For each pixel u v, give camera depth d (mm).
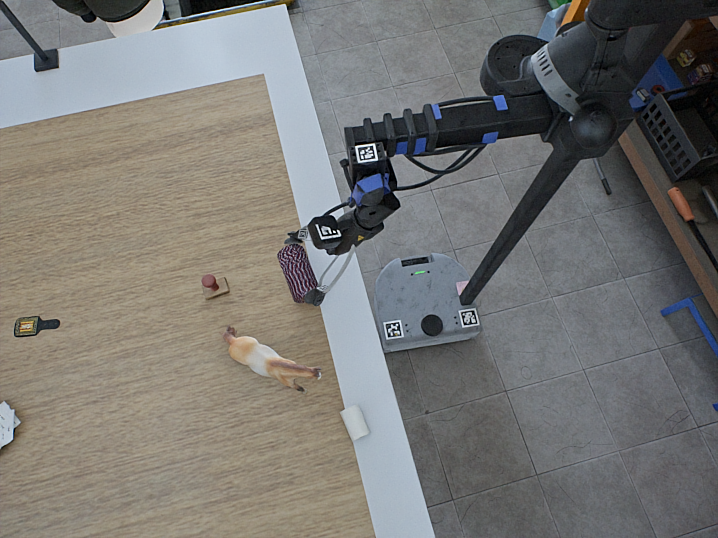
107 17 1677
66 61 1226
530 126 739
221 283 983
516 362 1676
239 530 835
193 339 959
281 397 916
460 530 1492
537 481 1539
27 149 1129
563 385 1646
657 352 1682
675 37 1730
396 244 1846
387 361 1684
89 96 1184
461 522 1500
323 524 837
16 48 2233
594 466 1552
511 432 1593
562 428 1596
